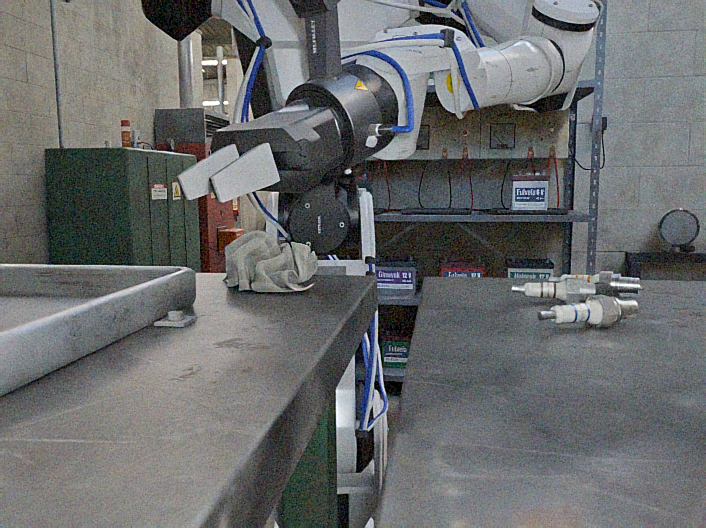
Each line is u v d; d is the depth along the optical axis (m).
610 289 0.483
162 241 4.827
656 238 3.035
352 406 0.907
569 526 0.174
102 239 4.383
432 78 2.645
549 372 0.315
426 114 2.960
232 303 0.504
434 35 0.577
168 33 0.969
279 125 0.476
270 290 0.548
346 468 0.917
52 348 0.312
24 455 0.222
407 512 0.182
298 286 0.559
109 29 5.295
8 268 0.523
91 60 5.031
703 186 2.972
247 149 0.507
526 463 0.213
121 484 0.200
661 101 2.951
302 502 0.609
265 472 0.242
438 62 0.593
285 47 0.864
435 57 0.587
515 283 0.595
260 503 0.236
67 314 0.328
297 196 0.976
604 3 2.451
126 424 0.250
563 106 0.788
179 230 5.136
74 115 4.810
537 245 3.126
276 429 0.258
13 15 4.116
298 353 0.354
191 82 6.328
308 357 0.346
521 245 3.138
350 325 0.464
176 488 0.197
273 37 0.852
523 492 0.193
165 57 6.364
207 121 6.383
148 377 0.311
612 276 0.522
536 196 2.646
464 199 3.151
